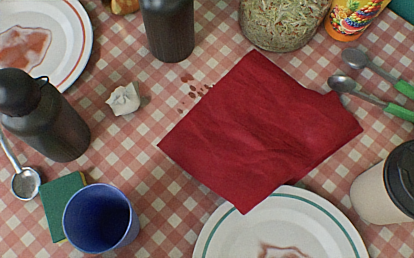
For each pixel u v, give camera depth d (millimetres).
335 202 503
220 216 478
